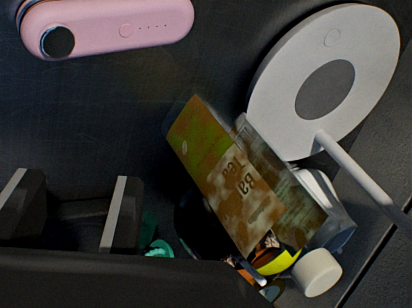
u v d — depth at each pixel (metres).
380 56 0.539
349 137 0.644
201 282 0.112
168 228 0.591
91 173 0.479
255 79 0.482
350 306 0.727
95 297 0.105
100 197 0.506
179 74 0.452
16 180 0.166
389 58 0.549
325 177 0.617
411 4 0.535
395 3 0.523
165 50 0.428
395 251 0.652
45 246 0.492
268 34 0.470
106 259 0.115
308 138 0.576
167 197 0.554
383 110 0.647
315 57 0.493
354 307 0.721
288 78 0.495
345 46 0.503
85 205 0.491
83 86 0.414
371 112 0.663
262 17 0.453
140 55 0.420
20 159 0.431
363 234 0.694
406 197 0.630
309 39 0.473
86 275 0.110
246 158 0.395
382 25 0.508
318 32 0.472
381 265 0.673
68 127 0.433
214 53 0.455
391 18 0.507
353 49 0.511
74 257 0.114
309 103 0.535
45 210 0.180
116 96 0.435
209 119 0.430
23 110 0.402
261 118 0.515
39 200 0.170
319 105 0.545
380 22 0.504
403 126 0.624
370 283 0.692
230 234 0.393
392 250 0.656
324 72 0.513
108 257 0.115
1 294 0.103
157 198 0.547
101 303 0.103
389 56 0.546
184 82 0.460
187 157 0.441
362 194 0.689
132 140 0.476
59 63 0.390
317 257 0.358
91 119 0.439
